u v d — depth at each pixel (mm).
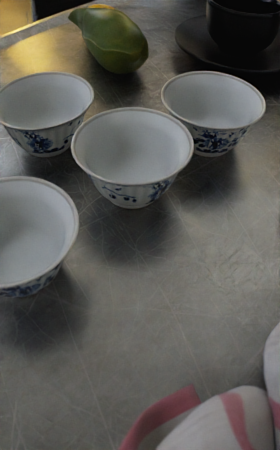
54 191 281
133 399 238
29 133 332
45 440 220
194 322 272
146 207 336
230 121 387
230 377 247
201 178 358
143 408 234
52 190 282
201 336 265
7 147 384
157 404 224
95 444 220
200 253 307
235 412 179
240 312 276
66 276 294
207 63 450
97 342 262
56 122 390
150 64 483
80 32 542
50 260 287
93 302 281
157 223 325
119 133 345
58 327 268
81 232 319
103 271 297
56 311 276
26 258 292
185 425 190
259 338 263
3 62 491
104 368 251
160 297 284
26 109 384
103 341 263
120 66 435
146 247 311
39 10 1480
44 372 248
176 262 302
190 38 497
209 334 266
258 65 460
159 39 528
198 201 341
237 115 381
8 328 267
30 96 382
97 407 235
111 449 218
